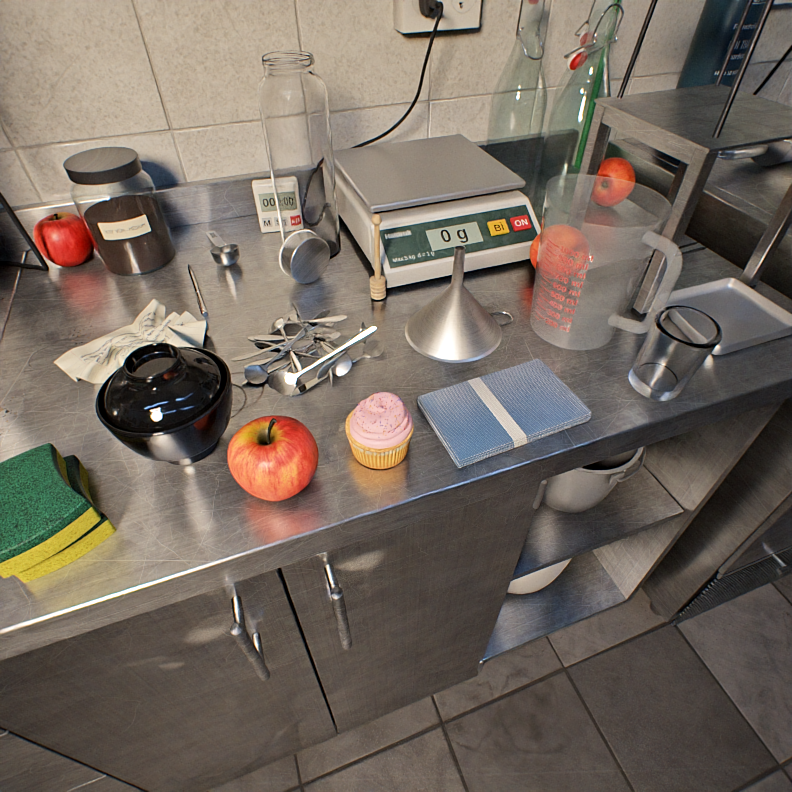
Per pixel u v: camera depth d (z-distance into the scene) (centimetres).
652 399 52.3
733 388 53.4
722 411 53.9
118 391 40.4
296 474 40.6
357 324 61.7
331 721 88.9
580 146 96.8
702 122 53.7
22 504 37.3
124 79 67.2
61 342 59.4
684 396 52.6
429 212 67.8
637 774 100.9
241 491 44.5
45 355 57.8
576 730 106.4
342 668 72.9
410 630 72.3
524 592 111.8
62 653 45.0
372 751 103.8
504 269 70.6
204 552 40.4
